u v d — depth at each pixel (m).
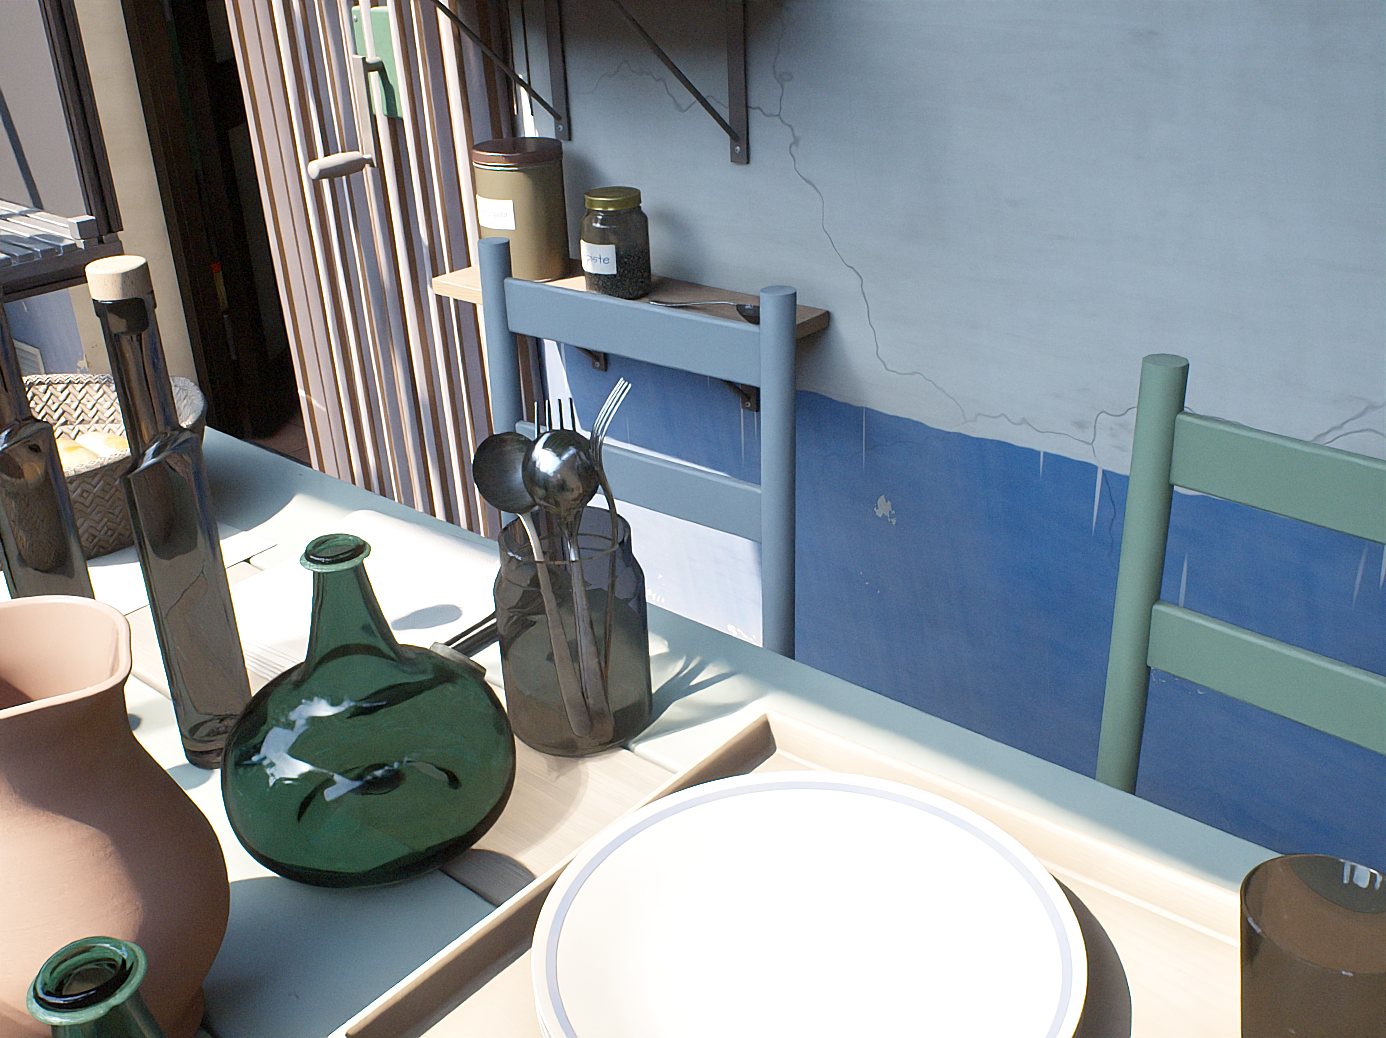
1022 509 1.511
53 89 1.997
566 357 1.924
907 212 1.477
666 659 0.876
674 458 1.850
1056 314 1.403
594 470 0.779
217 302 3.110
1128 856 0.644
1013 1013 0.559
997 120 1.372
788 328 1.175
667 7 1.595
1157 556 1.027
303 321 2.236
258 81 2.072
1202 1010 0.586
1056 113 1.329
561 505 0.783
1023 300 1.422
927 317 1.507
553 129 1.786
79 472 0.985
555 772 0.772
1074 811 0.722
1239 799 1.457
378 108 1.881
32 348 3.112
